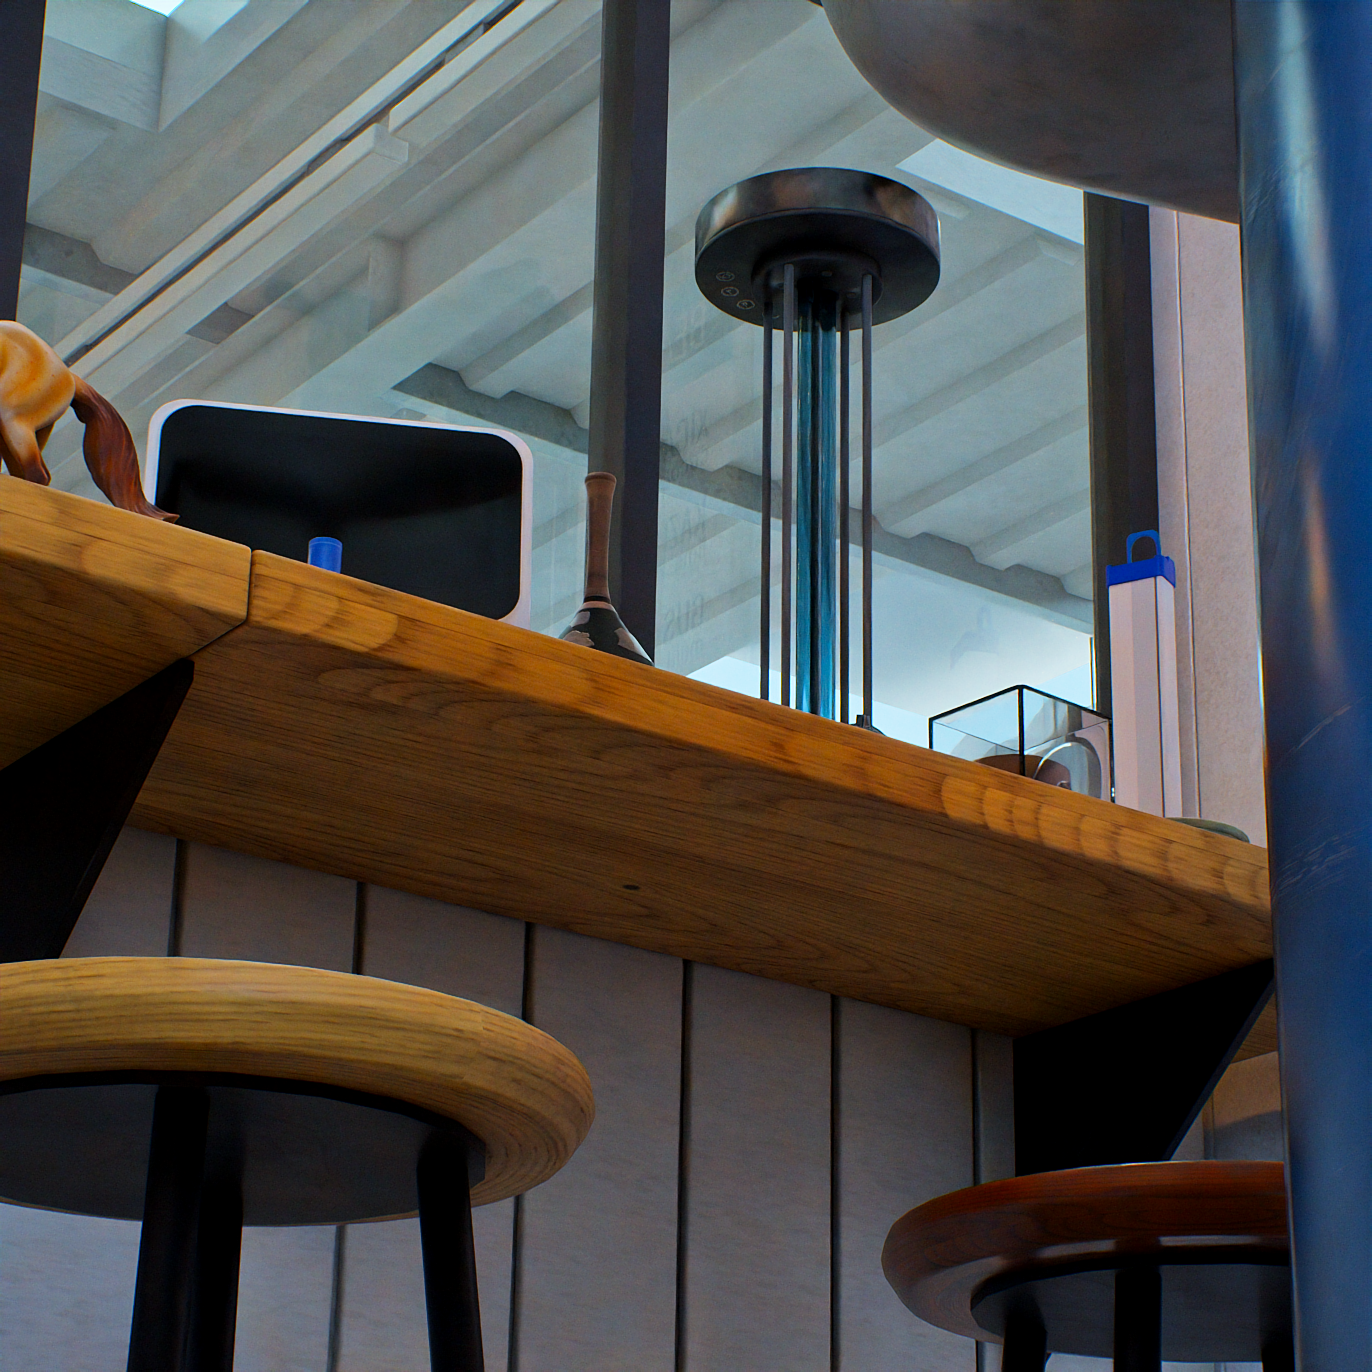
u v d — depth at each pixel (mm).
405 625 1633
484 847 1873
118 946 1835
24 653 1620
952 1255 1590
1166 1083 2081
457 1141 1365
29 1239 1754
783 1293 2041
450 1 6019
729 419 7597
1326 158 768
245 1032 1263
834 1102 2117
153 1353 1247
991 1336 1747
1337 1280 691
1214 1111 2304
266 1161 1401
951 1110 2167
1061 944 2018
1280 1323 1668
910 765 1810
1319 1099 708
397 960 1942
